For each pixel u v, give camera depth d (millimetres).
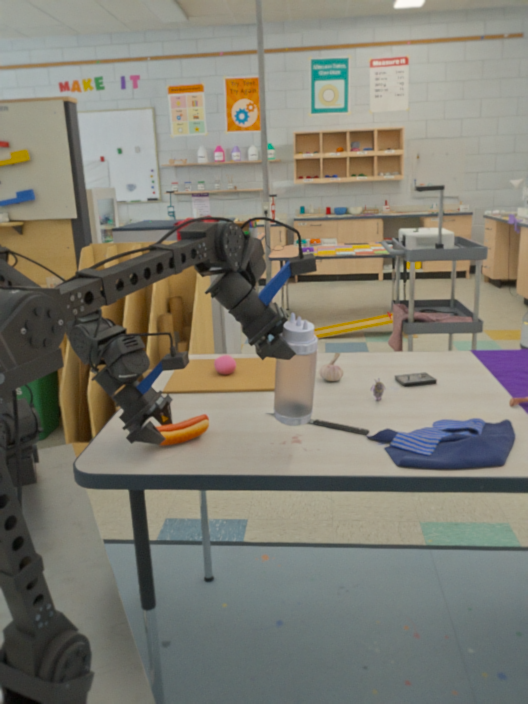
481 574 1829
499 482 980
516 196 7008
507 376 1455
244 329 997
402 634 1603
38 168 2868
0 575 629
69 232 2969
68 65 7056
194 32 6846
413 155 6959
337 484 1007
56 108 2786
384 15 6626
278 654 1553
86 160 7329
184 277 2931
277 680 1472
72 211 2910
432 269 6933
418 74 6754
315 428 1199
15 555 621
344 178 6887
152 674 1249
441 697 1405
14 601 645
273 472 1025
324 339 4582
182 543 2046
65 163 2851
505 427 1131
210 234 890
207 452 1112
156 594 1800
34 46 7042
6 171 2886
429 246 2992
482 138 6873
